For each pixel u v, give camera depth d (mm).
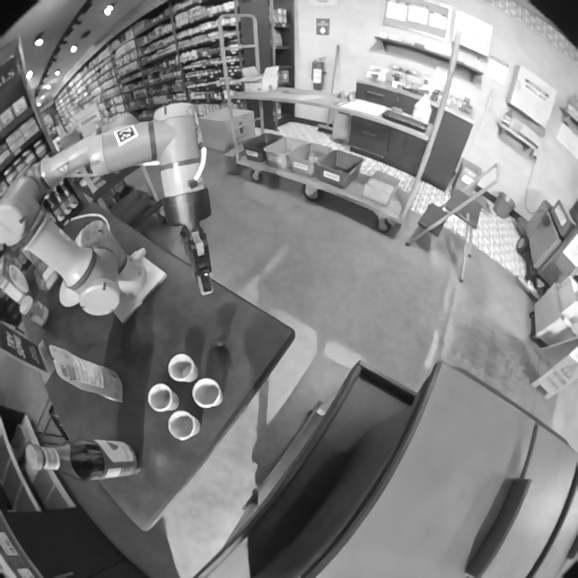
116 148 217
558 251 985
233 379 472
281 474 798
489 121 1372
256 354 498
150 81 2763
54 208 1225
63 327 532
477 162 1852
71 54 1513
